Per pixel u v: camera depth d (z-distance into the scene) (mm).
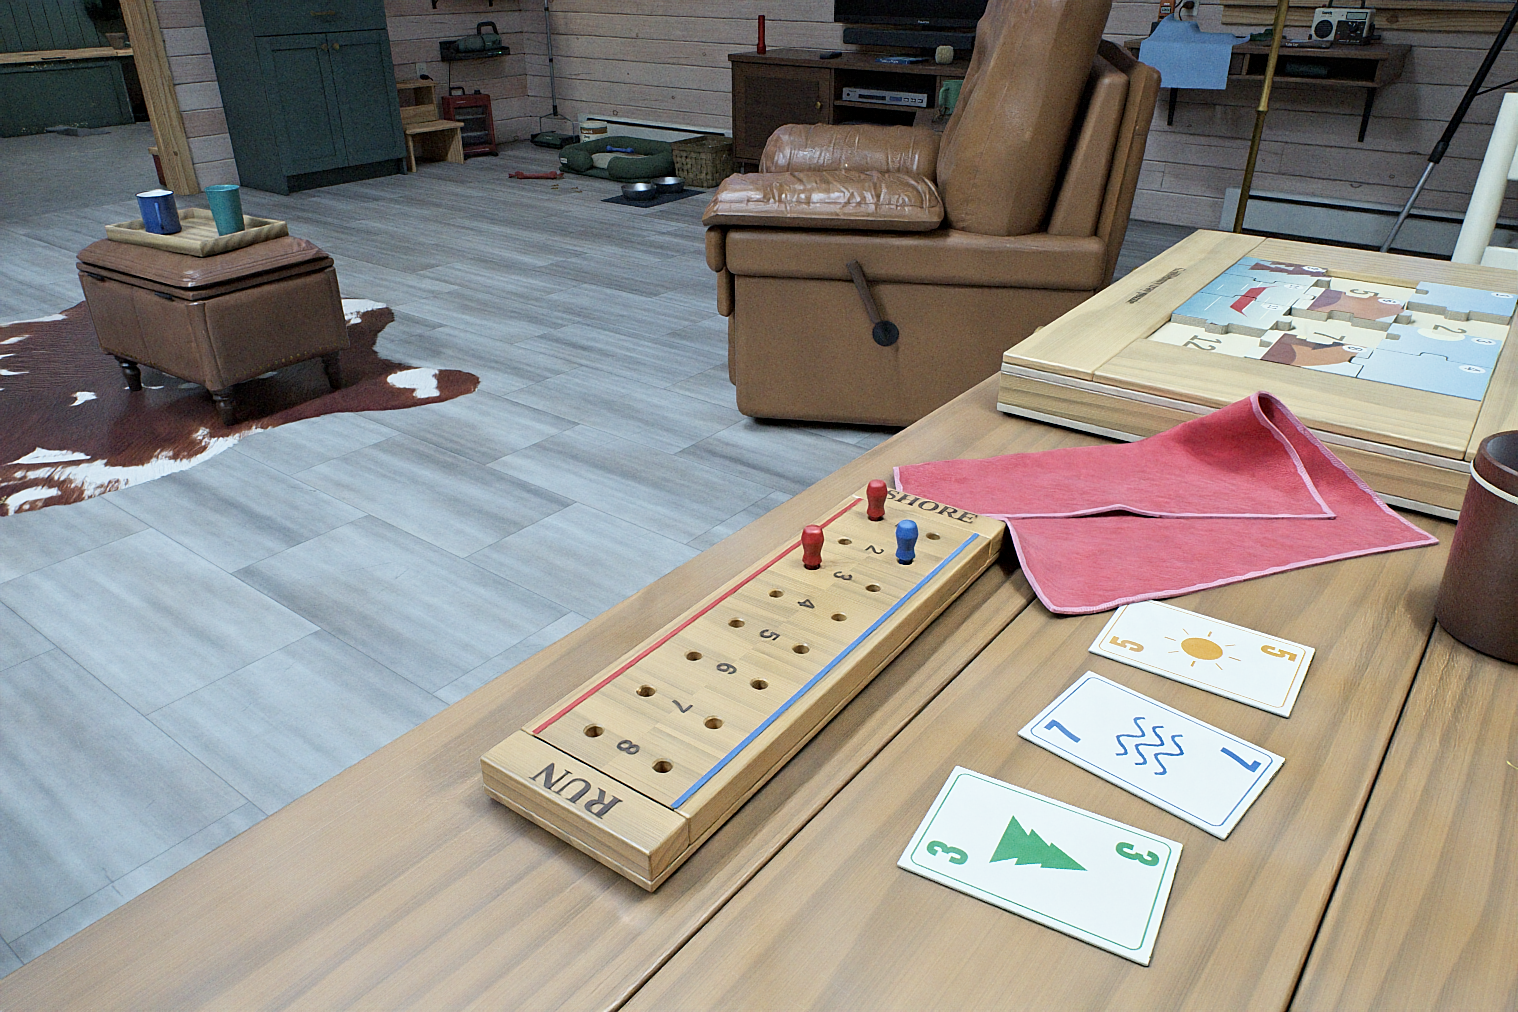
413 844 404
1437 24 3750
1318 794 427
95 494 2316
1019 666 503
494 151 6173
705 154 5217
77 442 2559
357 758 1558
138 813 1459
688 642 483
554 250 4210
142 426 2643
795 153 2948
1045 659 508
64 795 1490
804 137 2970
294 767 1541
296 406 2756
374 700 1678
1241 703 478
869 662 480
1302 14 3983
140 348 2664
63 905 1318
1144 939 362
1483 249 1205
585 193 5205
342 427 2644
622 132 6184
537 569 2034
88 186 5390
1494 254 1201
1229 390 687
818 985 348
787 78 4935
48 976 352
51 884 1348
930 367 2450
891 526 580
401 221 4671
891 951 360
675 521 2204
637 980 351
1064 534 613
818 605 510
